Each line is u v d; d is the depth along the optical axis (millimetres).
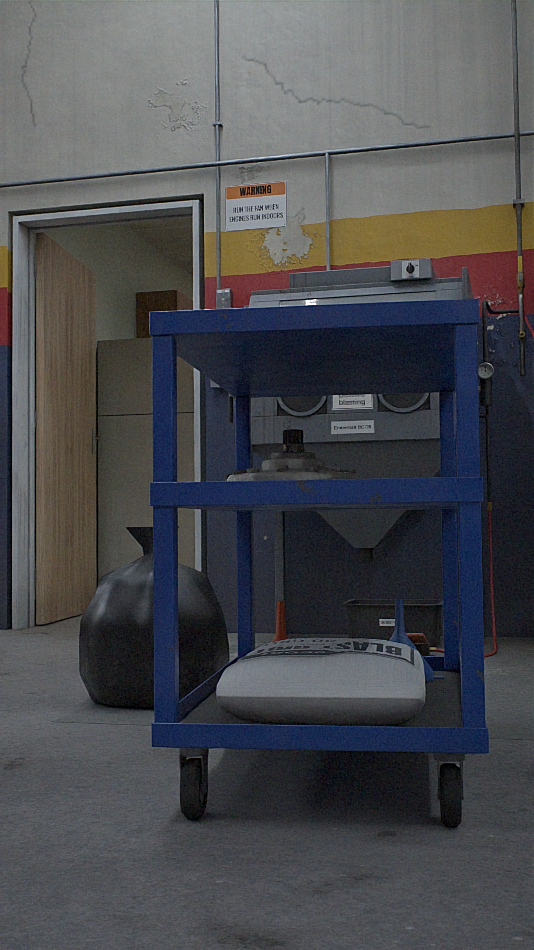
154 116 5041
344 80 4819
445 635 2507
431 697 2149
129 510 6468
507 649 4071
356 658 1783
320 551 4738
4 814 1801
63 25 5184
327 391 2535
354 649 1911
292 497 1711
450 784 1670
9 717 2726
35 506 5797
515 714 2685
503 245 4605
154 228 7321
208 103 4977
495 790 1927
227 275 4911
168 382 1754
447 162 4684
